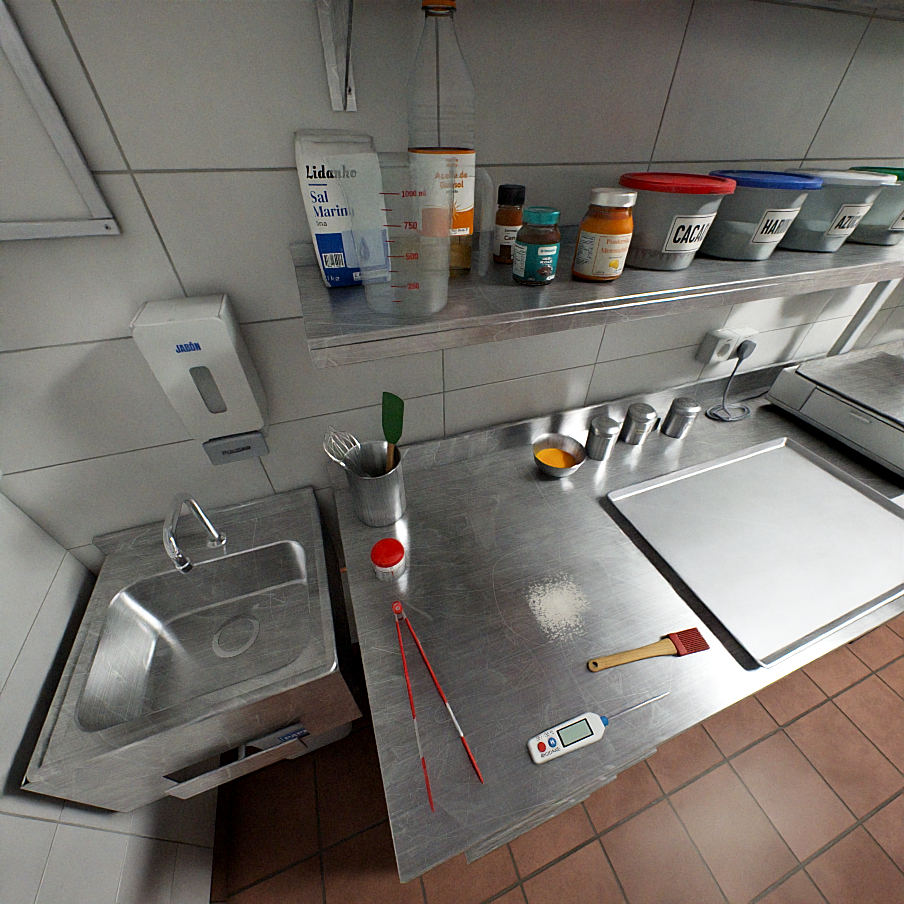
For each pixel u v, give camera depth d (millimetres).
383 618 664
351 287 521
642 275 579
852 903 1017
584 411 1022
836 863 1071
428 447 905
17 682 599
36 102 407
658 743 536
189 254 540
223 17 423
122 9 397
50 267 498
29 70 393
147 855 777
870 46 698
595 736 526
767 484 922
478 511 848
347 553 762
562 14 521
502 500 874
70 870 612
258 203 532
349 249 490
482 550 772
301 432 781
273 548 817
